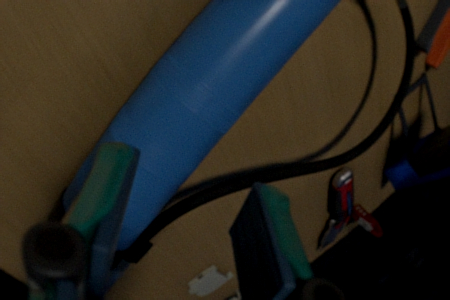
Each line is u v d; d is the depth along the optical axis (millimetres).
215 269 346
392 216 3067
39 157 185
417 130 434
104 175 81
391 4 257
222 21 150
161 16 176
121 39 172
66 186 207
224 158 265
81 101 181
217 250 337
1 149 167
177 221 281
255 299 82
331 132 317
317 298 69
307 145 309
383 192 488
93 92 182
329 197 392
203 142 168
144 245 216
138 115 161
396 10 265
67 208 174
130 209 170
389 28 274
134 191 166
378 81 311
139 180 164
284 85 252
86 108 185
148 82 164
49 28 147
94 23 159
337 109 301
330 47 252
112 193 76
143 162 162
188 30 161
